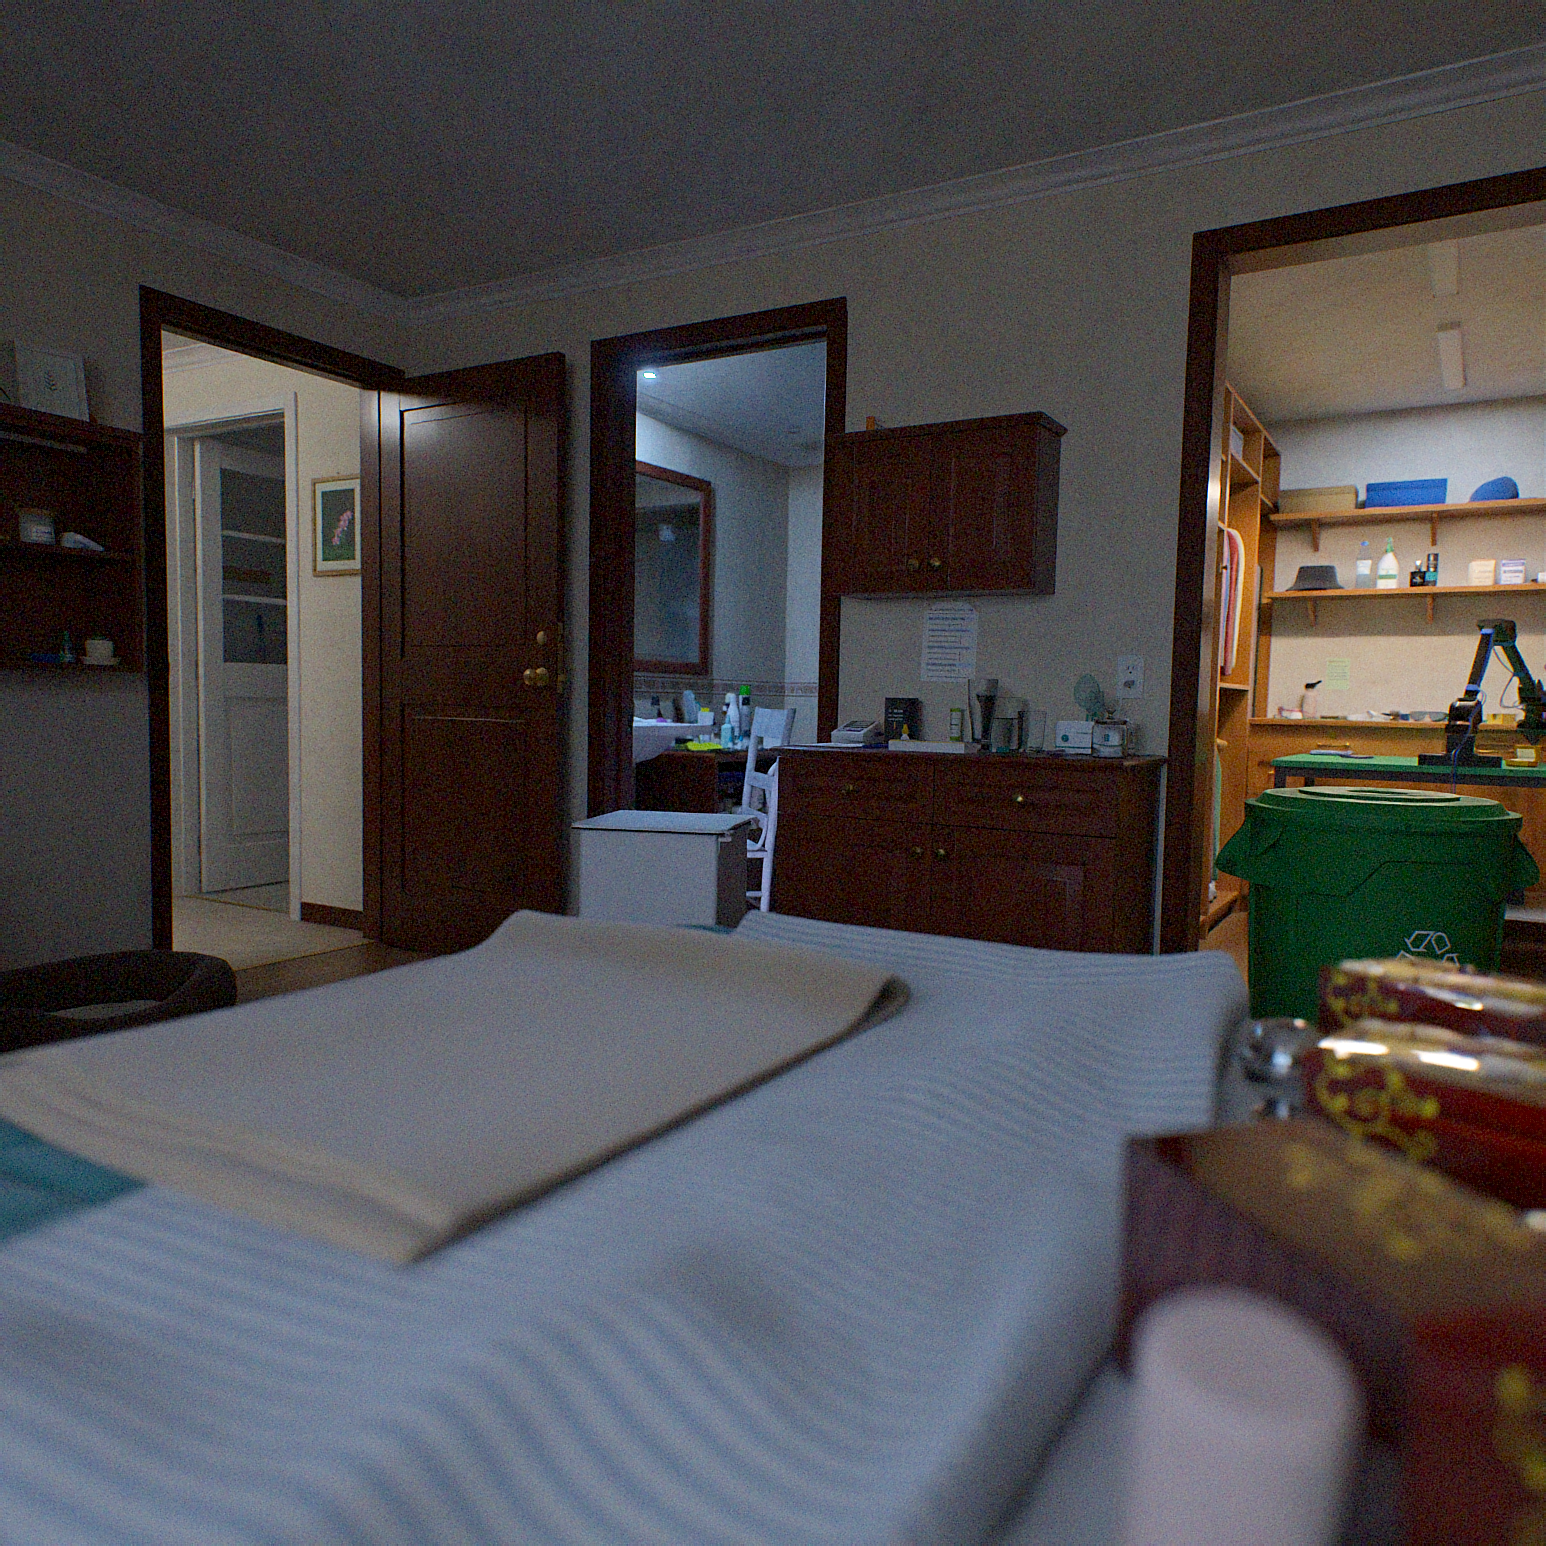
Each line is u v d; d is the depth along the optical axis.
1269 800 2.836
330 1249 0.796
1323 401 5.428
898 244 3.358
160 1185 0.886
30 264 3.249
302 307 3.972
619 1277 0.696
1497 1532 0.516
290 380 4.711
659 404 4.949
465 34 2.559
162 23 2.558
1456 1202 0.614
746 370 4.464
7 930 3.281
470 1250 0.798
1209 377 2.939
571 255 3.804
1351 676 5.705
